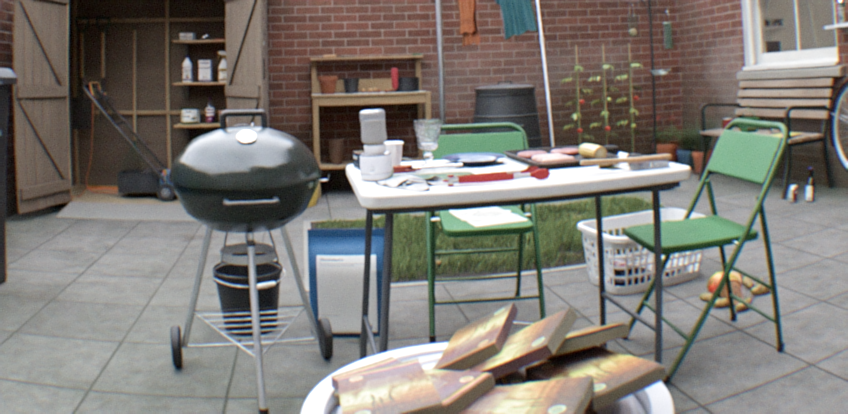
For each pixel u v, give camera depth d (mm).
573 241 3463
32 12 4440
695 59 6046
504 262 3220
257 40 4501
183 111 5579
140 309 2614
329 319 2373
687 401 1552
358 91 5960
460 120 6074
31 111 4349
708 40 5820
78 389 1774
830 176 3961
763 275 2513
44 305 2542
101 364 1997
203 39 5692
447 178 1747
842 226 2965
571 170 1774
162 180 4994
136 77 5794
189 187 1857
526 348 773
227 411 1728
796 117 4340
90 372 1919
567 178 1646
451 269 3152
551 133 5827
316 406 799
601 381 686
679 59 6343
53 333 2231
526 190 1584
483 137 2702
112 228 4164
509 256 3387
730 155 2044
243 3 4726
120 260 3387
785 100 4510
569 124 5994
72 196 4888
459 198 1567
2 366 1847
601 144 6168
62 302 2610
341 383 749
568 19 6279
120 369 1974
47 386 1759
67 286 2848
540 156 1948
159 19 5841
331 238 2471
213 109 5684
